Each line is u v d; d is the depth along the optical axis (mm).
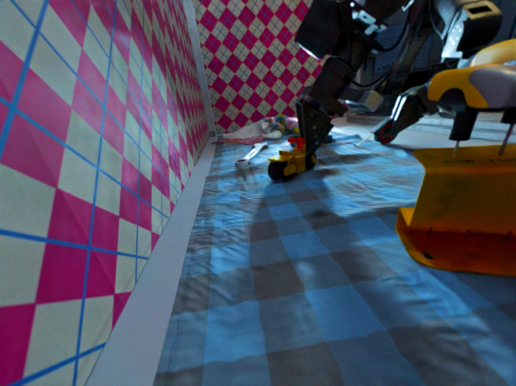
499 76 122
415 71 3404
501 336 129
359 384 116
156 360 140
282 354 134
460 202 173
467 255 186
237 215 310
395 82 821
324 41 341
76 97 166
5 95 112
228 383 123
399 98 560
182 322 163
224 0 1018
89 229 158
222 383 124
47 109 137
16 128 115
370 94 352
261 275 197
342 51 346
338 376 120
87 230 156
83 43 186
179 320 164
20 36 126
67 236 137
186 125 588
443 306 150
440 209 181
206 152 793
